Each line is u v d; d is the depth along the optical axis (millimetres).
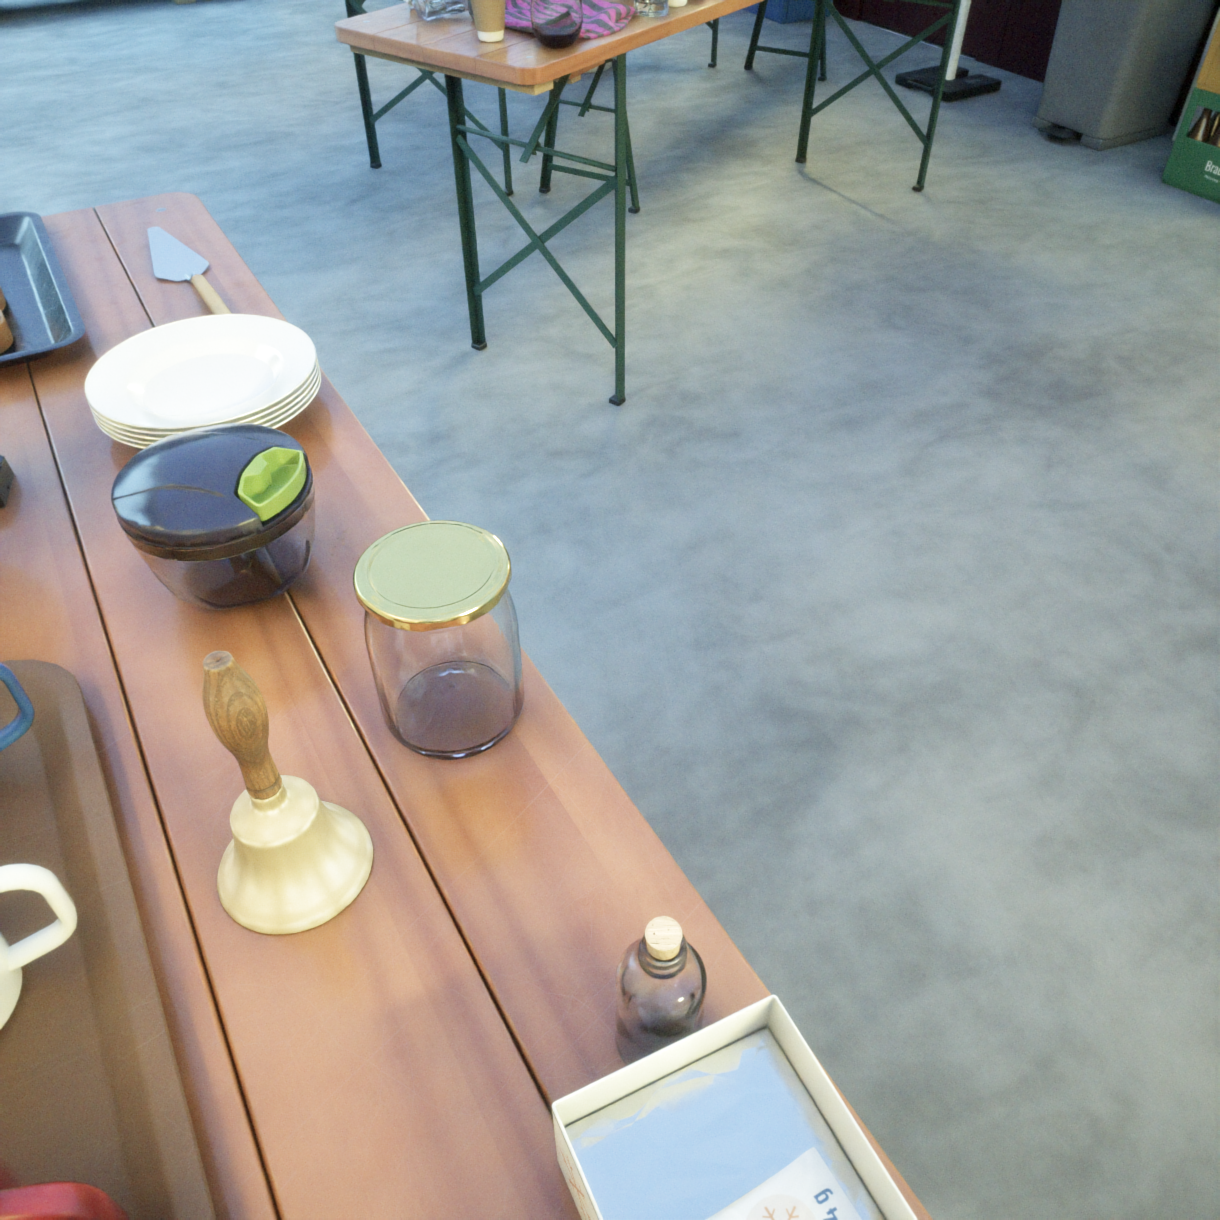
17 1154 439
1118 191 3276
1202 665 1718
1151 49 3354
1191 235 3019
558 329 2607
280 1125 451
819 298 2729
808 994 1295
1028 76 4184
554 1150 442
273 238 3036
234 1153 442
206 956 511
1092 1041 1249
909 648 1752
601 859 551
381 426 2276
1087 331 2586
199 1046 477
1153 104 3531
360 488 802
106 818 550
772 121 3800
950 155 3526
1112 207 3179
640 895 534
